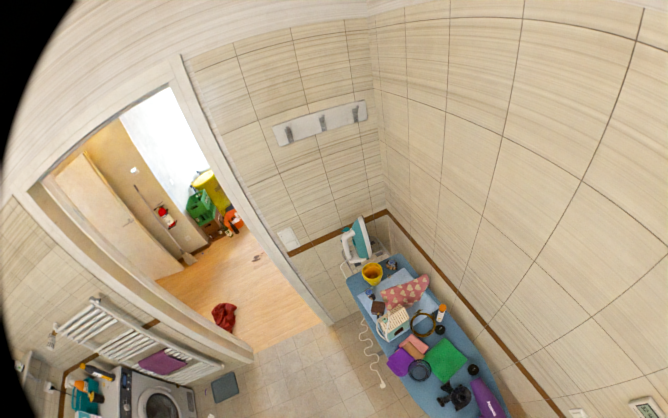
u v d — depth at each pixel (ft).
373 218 4.460
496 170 1.672
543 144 1.207
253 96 2.023
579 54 0.728
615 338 1.152
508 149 1.473
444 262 3.228
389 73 2.258
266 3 1.400
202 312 6.485
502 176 1.645
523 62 1.019
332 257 4.557
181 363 3.417
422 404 2.525
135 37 0.828
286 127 2.325
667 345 0.776
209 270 7.800
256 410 4.534
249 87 1.929
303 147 2.809
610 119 0.775
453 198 2.372
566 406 1.823
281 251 3.768
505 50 1.065
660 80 0.470
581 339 1.461
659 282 0.798
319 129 2.711
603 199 0.997
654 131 0.604
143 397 2.680
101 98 0.916
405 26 1.629
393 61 2.078
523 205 1.581
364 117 2.928
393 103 2.512
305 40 1.892
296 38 1.827
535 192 1.432
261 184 2.797
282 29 1.678
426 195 2.859
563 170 1.164
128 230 5.350
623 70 0.593
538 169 1.327
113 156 4.074
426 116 2.110
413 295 3.606
